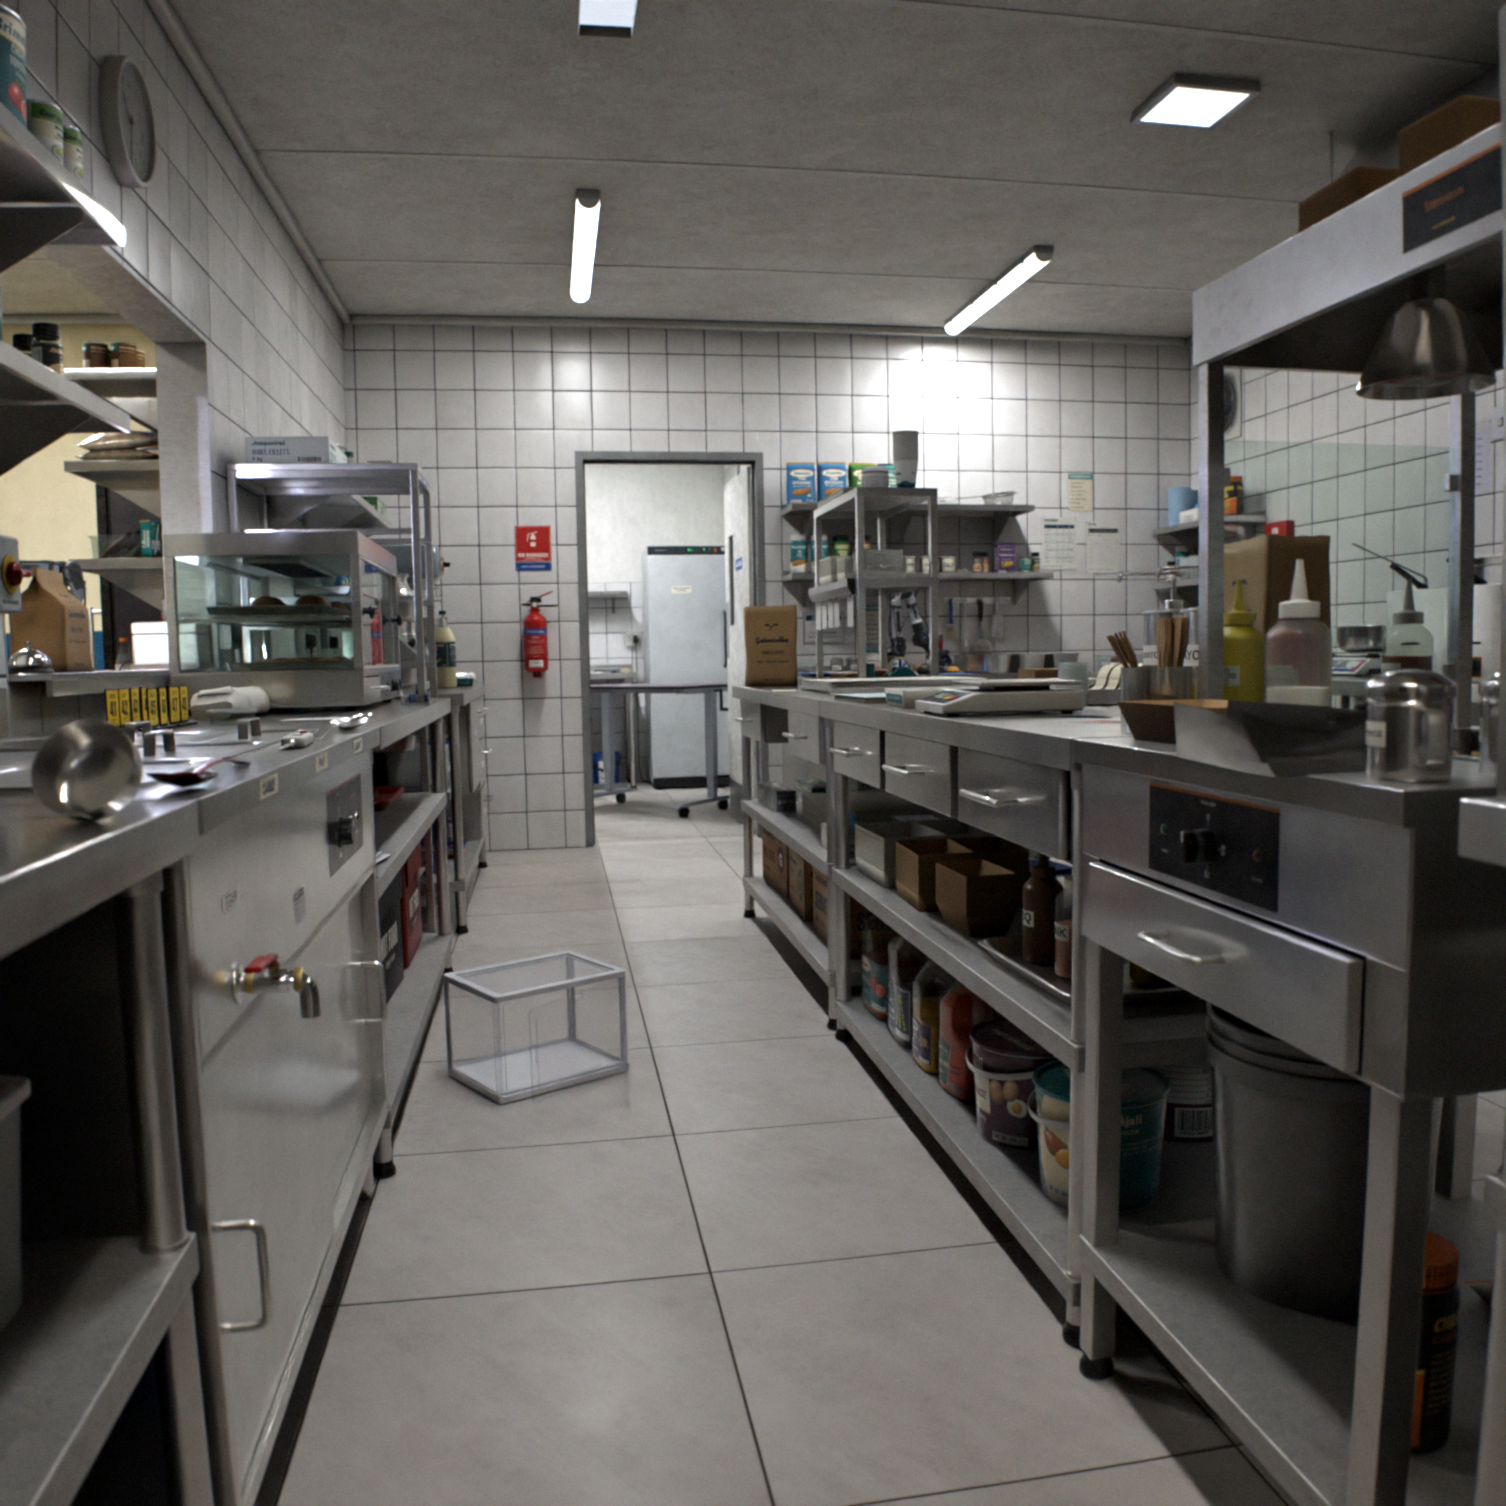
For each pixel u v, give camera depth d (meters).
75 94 2.553
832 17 3.310
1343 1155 1.418
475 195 4.574
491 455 6.324
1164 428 6.940
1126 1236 1.677
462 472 6.306
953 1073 2.479
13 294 5.523
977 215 4.899
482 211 4.745
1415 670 1.060
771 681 4.583
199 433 3.623
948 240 5.204
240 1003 1.284
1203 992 1.309
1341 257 1.299
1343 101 3.819
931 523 4.096
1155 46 3.476
